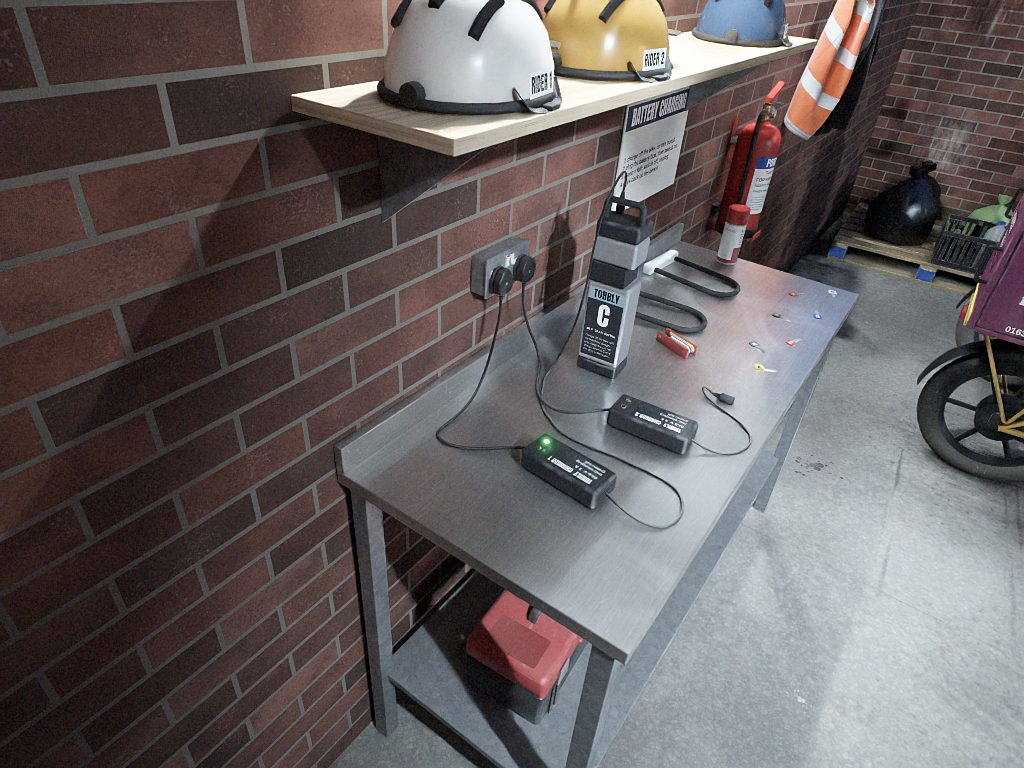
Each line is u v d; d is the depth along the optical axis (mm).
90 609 878
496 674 1448
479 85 783
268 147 835
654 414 1322
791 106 2731
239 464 998
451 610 1711
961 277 4412
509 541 1082
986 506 2560
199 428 912
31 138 625
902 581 2223
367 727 1706
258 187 845
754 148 2218
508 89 803
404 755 1655
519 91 815
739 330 1729
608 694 1042
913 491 2604
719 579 2179
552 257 1567
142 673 997
